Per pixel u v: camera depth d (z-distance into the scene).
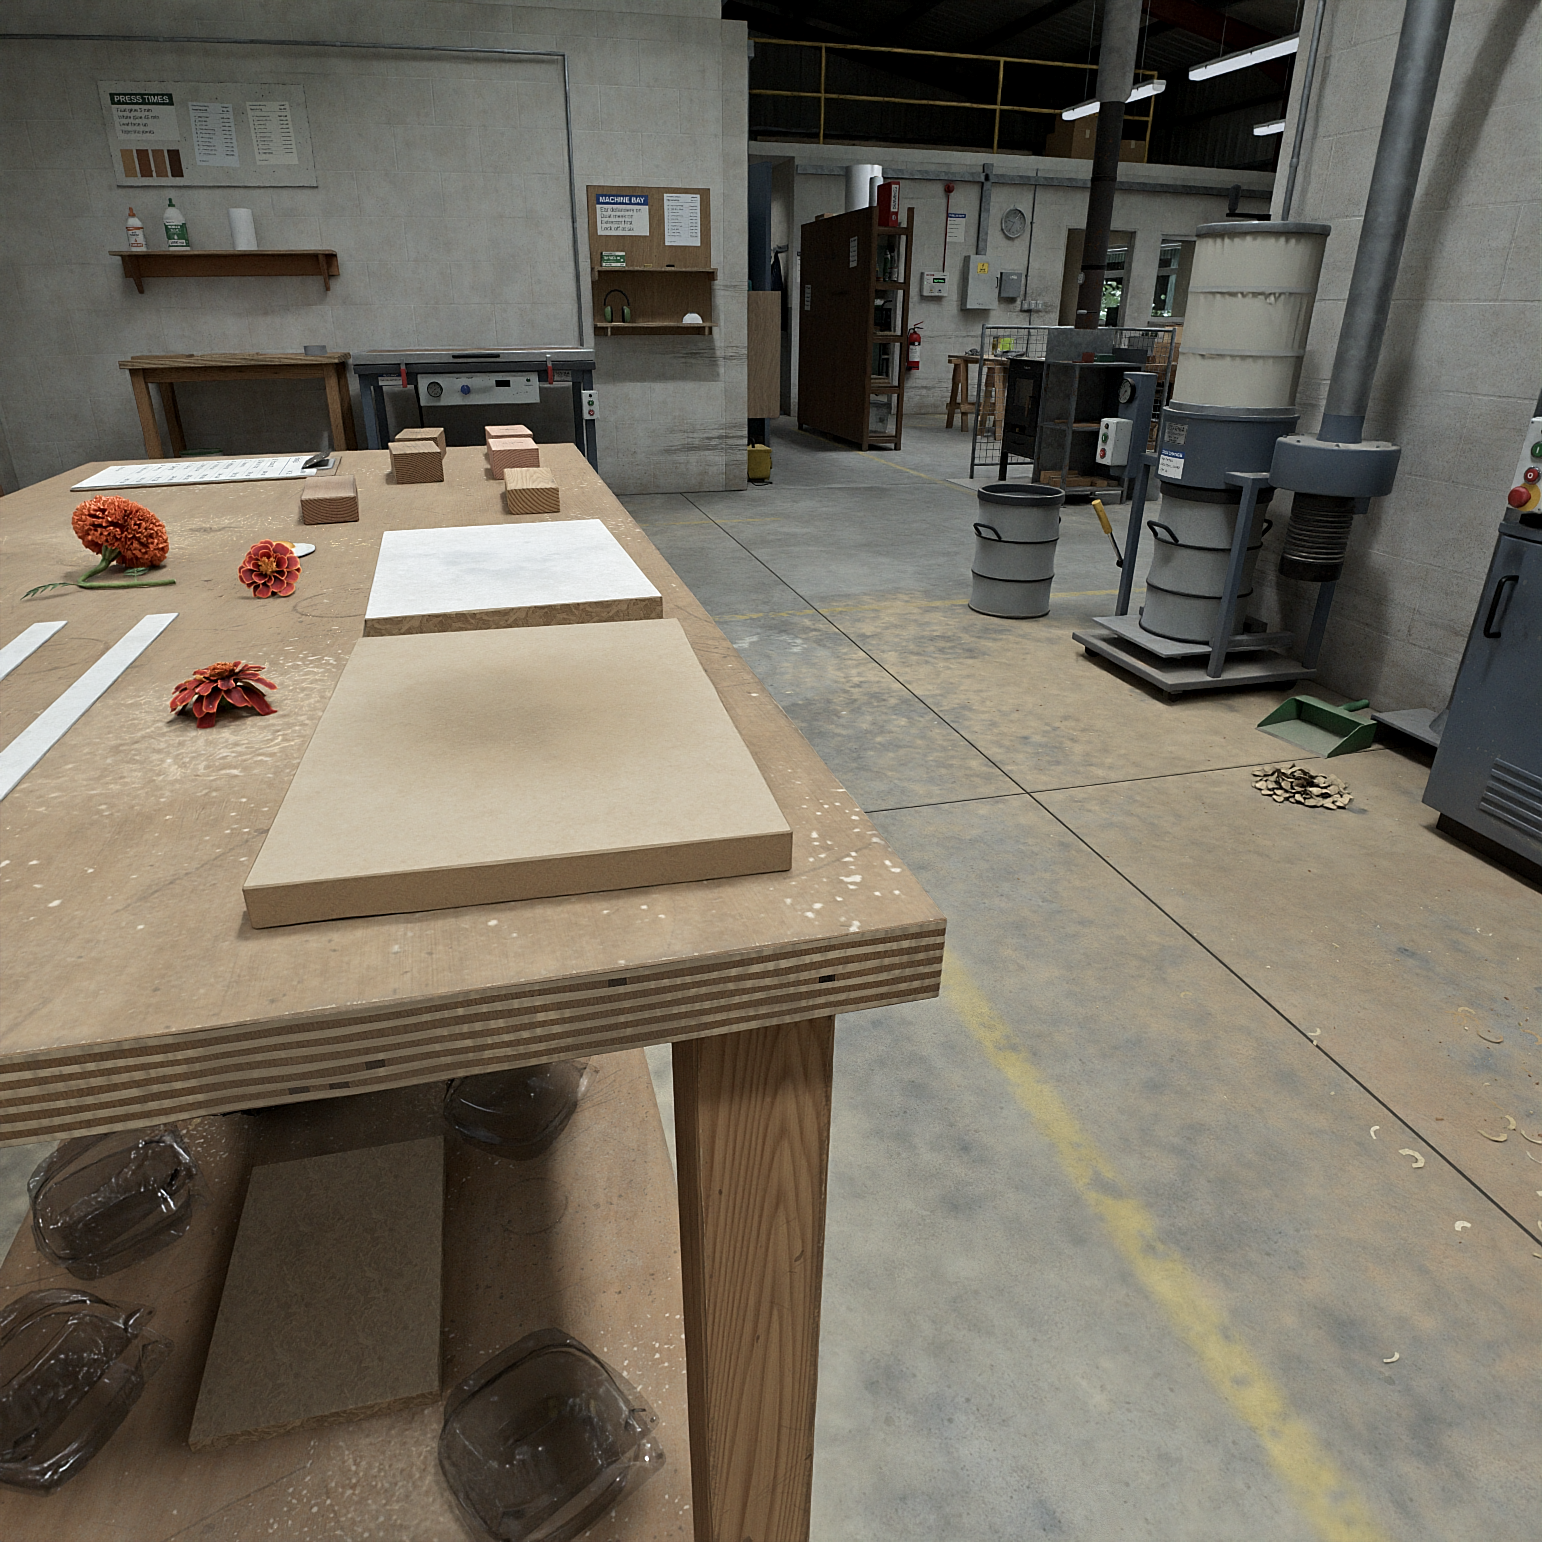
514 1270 0.950
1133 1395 1.054
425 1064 0.328
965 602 3.993
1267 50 7.102
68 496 1.210
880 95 14.366
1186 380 2.825
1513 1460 0.979
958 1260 1.213
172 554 0.905
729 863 0.382
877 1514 0.947
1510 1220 1.254
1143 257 11.475
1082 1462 0.990
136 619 0.710
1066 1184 1.320
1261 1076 1.507
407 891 0.357
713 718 0.488
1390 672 2.856
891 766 2.546
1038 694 3.031
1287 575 2.678
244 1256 0.939
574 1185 1.046
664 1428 0.812
